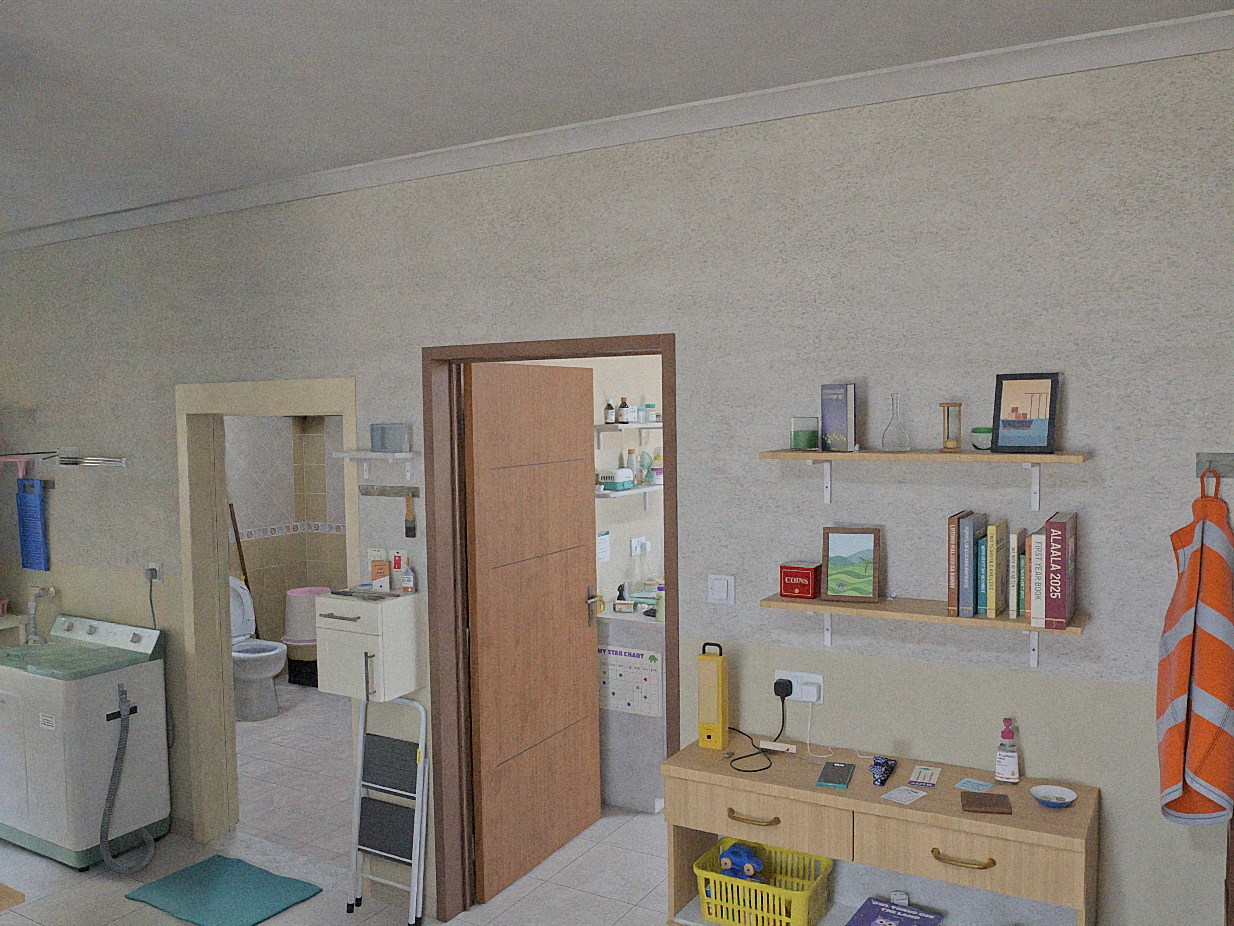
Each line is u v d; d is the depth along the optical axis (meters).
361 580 3.734
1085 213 2.447
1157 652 2.413
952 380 2.628
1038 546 2.329
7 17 2.152
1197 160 2.319
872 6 2.197
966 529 2.453
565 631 4.214
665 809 2.744
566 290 3.217
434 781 3.592
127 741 4.135
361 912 3.680
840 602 2.669
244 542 6.736
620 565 5.094
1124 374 2.422
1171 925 2.422
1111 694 2.470
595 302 3.165
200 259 4.107
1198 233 2.326
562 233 3.214
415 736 3.637
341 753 5.412
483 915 3.651
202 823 4.276
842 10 2.219
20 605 4.924
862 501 2.766
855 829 2.474
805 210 2.806
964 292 2.602
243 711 6.016
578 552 4.303
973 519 2.449
